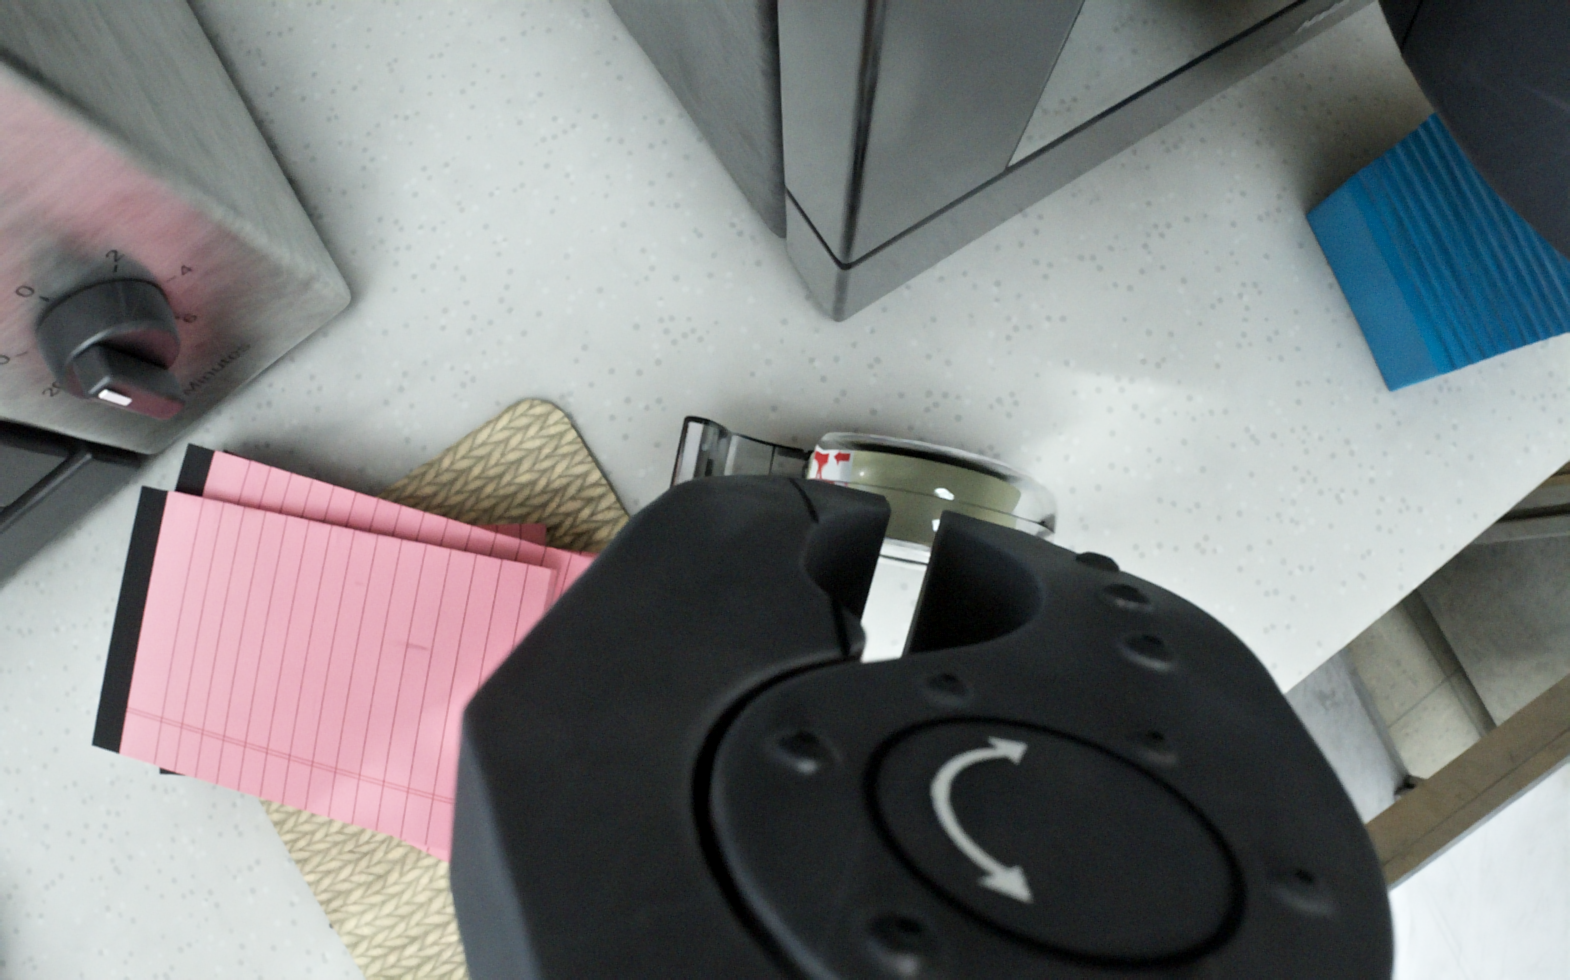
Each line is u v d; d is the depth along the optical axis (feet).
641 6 0.816
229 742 0.765
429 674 0.762
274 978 0.893
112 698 0.777
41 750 0.925
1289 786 0.213
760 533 0.305
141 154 0.568
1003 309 0.954
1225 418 0.937
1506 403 0.931
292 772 0.758
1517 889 0.975
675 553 0.274
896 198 0.655
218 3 1.021
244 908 0.902
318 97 1.001
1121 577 0.368
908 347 0.952
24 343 0.631
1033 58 0.551
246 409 0.962
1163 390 0.941
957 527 0.409
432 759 0.752
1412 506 0.922
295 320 0.857
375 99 0.998
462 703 0.757
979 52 0.500
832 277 0.791
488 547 0.801
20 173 0.510
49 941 0.901
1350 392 0.937
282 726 0.764
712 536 0.293
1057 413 0.941
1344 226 0.899
